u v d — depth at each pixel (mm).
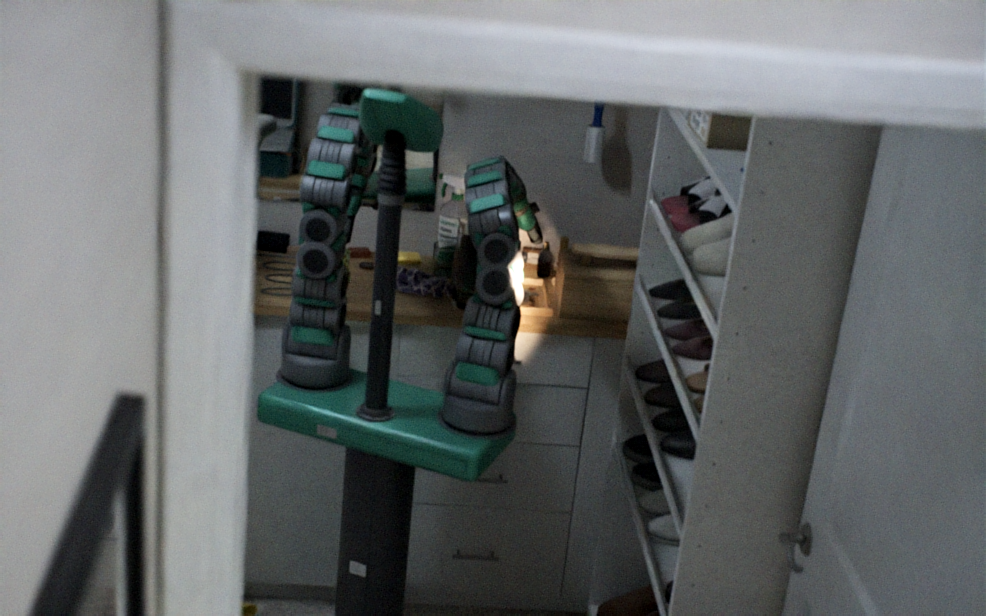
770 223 2680
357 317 3701
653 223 3611
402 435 3212
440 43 1268
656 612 3835
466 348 3218
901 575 2349
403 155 3036
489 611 4107
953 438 2180
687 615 3012
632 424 3830
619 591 4034
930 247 2322
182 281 1343
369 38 1263
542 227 4135
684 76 1291
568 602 4133
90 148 1002
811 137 2619
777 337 2772
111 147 1078
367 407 3262
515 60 1278
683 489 3150
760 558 2966
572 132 4029
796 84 1299
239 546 1533
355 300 3763
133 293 1220
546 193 4095
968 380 2140
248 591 4066
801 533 2835
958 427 2165
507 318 3202
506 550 4017
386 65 1276
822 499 2766
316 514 3943
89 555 970
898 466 2394
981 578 2052
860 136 2622
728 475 2886
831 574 2685
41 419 909
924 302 2330
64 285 948
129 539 1200
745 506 2916
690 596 2994
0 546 829
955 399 2182
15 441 846
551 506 3969
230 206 1327
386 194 3051
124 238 1159
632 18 1284
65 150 924
